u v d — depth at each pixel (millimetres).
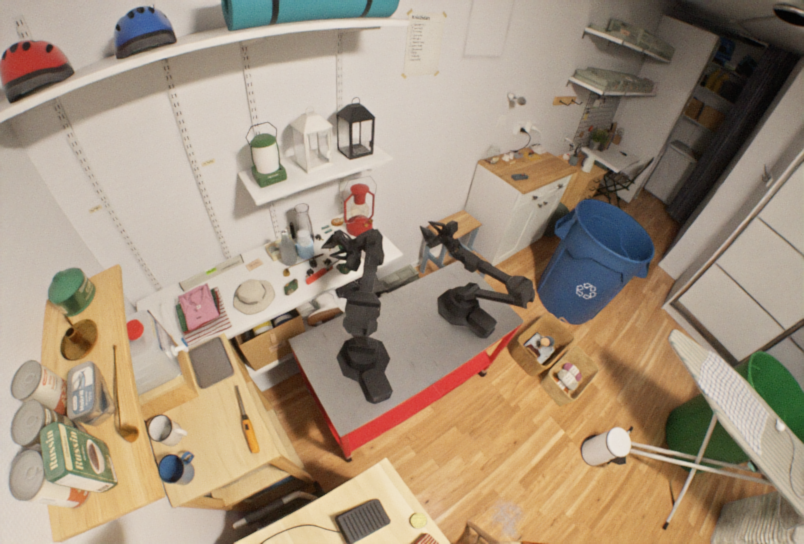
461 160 1918
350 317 897
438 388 1638
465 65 1388
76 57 559
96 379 422
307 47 960
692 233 2285
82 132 704
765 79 1603
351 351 1214
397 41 1120
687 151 3106
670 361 1977
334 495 858
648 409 1732
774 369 1129
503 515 1377
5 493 248
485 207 2130
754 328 1617
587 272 1818
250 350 1359
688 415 1438
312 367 1247
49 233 677
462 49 1305
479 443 1644
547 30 1466
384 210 1842
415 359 1293
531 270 2538
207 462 784
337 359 1267
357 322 892
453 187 2072
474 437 1667
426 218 2144
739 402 879
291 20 680
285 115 1112
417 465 1563
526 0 1238
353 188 1381
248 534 1103
